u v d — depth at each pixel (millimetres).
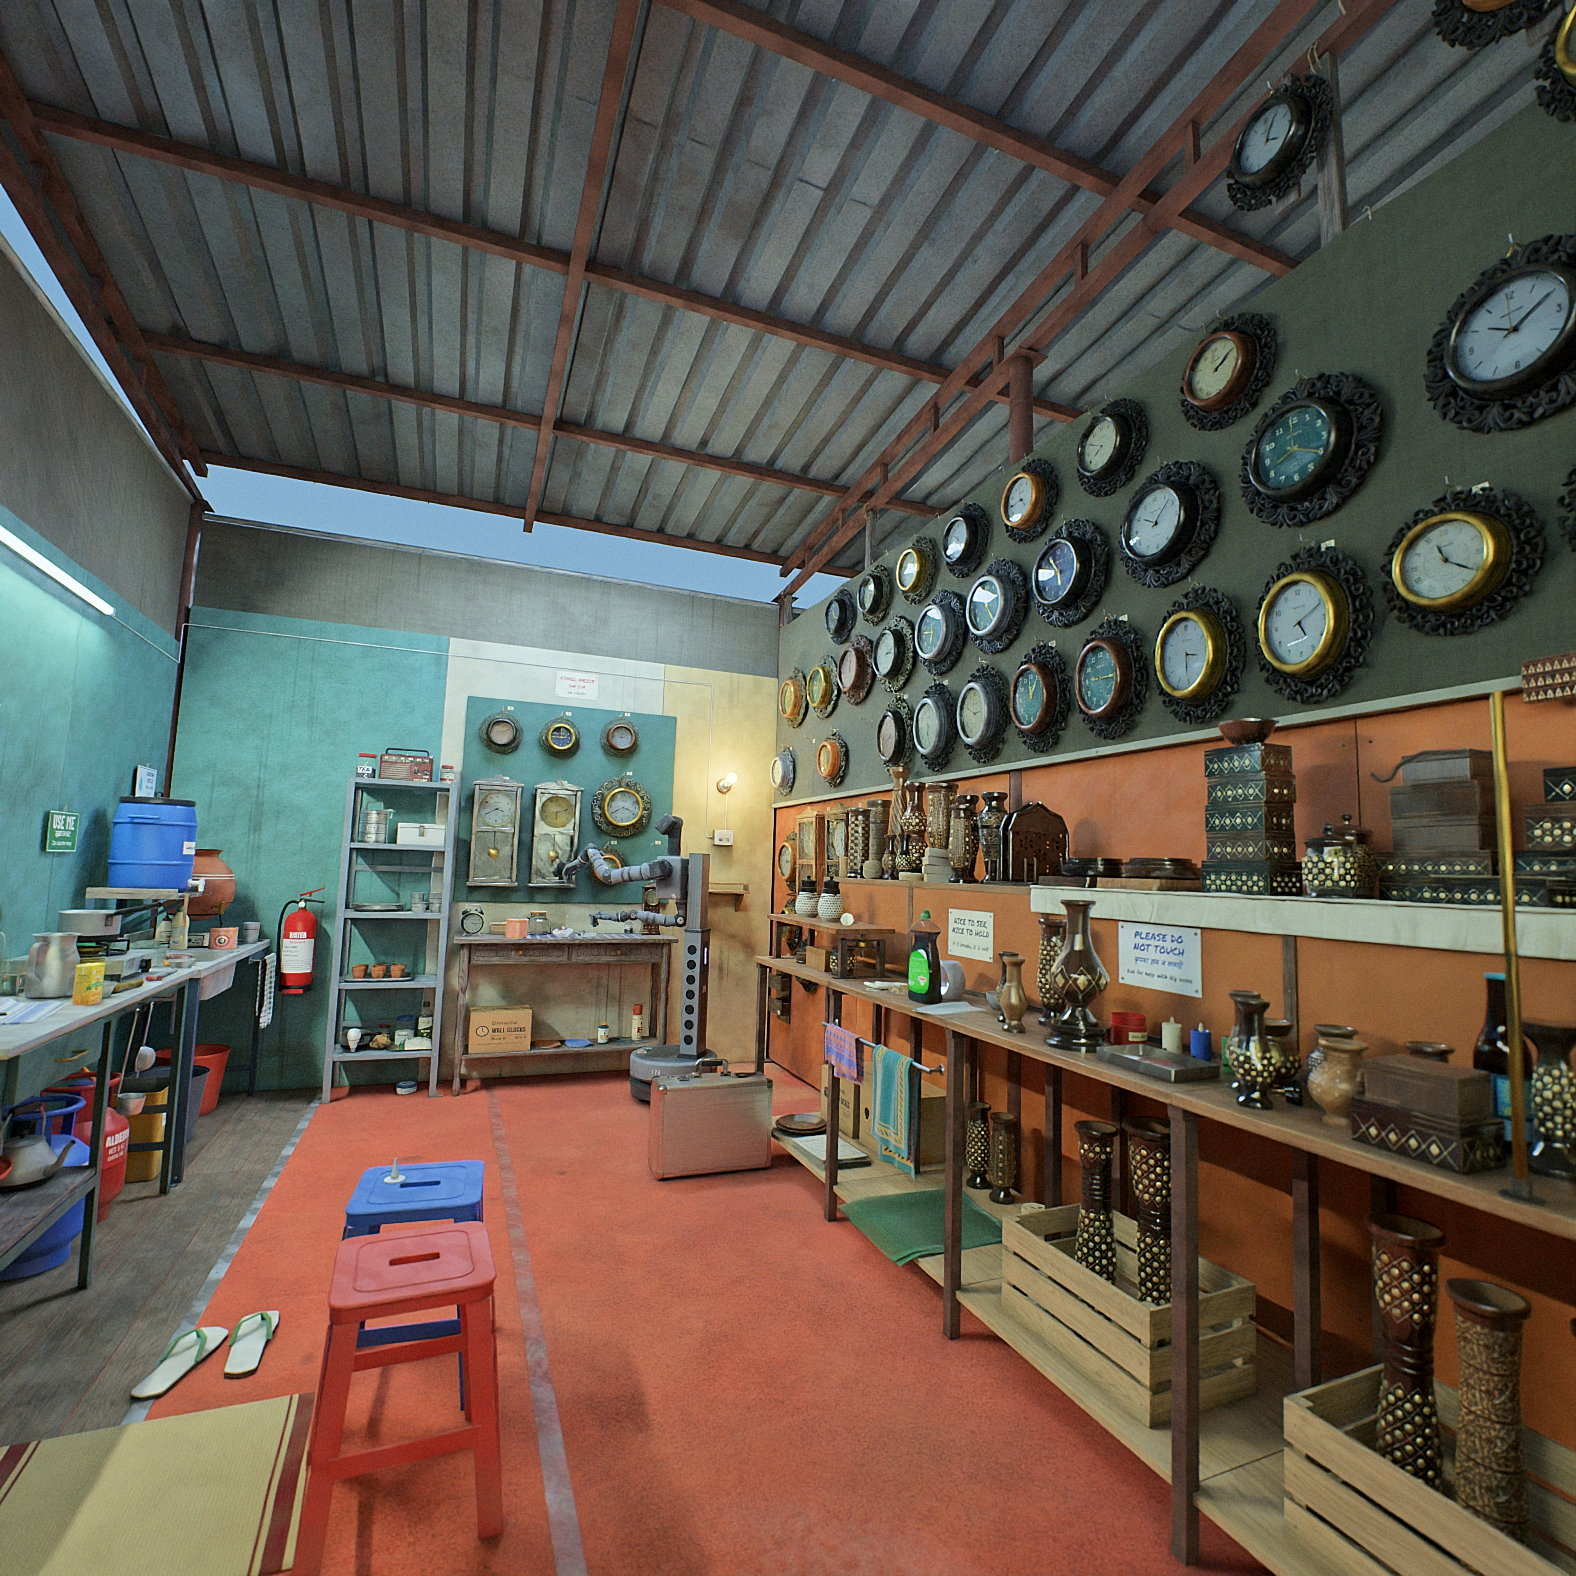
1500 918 1247
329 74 2289
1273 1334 1857
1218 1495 1353
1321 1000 1510
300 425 3919
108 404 3030
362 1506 1416
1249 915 1653
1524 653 1484
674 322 3290
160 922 3808
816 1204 2813
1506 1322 1105
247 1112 3569
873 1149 3031
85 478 2902
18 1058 1648
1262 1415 1564
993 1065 2896
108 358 3004
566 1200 2776
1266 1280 1884
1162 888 1923
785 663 5045
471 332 3336
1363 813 1757
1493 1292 1169
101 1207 2451
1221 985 1712
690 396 3746
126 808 3124
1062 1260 1771
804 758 4664
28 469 2529
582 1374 1823
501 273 2999
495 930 4269
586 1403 1724
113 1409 1628
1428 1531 1080
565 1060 4460
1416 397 1690
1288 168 1966
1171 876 1962
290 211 2733
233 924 3920
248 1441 1557
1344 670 1800
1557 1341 1375
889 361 3410
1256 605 2018
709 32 2219
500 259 2936
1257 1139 1934
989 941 2468
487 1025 4047
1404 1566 1102
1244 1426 1531
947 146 2526
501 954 4091
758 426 3973
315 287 3088
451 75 2294
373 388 3553
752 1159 3101
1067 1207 2034
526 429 3925
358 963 4114
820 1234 2580
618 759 4698
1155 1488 1520
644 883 4696
